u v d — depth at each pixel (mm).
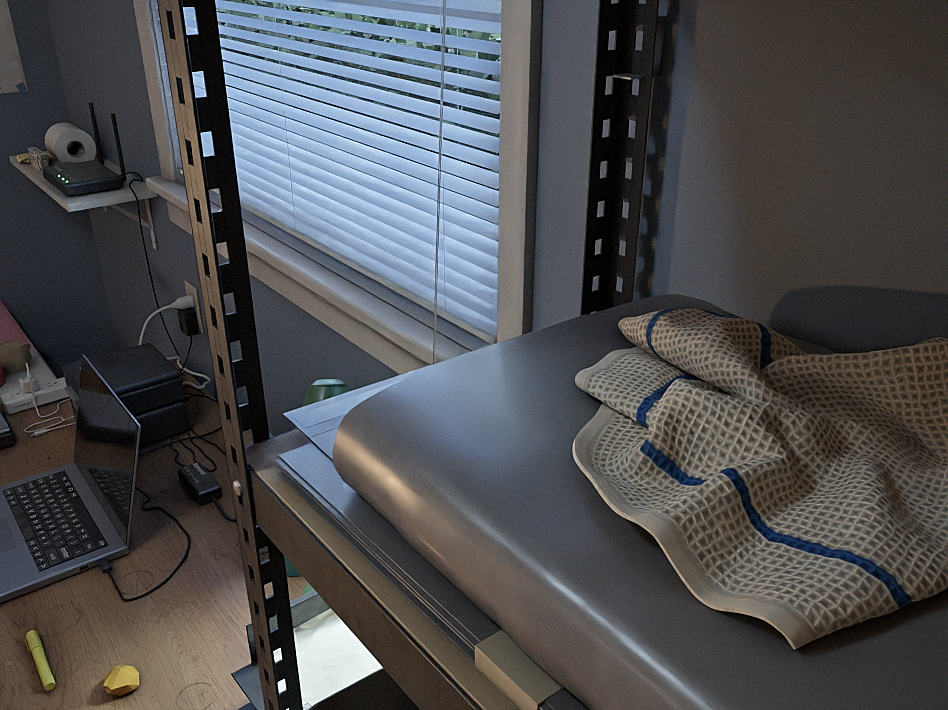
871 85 623
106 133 2223
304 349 1581
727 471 432
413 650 489
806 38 652
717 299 788
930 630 374
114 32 1949
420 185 1155
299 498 609
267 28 1363
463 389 571
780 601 373
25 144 2437
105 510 1562
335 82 1259
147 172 2039
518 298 999
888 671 355
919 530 419
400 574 517
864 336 682
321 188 1379
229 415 653
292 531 600
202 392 2000
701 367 533
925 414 490
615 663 386
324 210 1408
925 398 489
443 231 1126
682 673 367
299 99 1367
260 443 673
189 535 1537
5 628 1335
